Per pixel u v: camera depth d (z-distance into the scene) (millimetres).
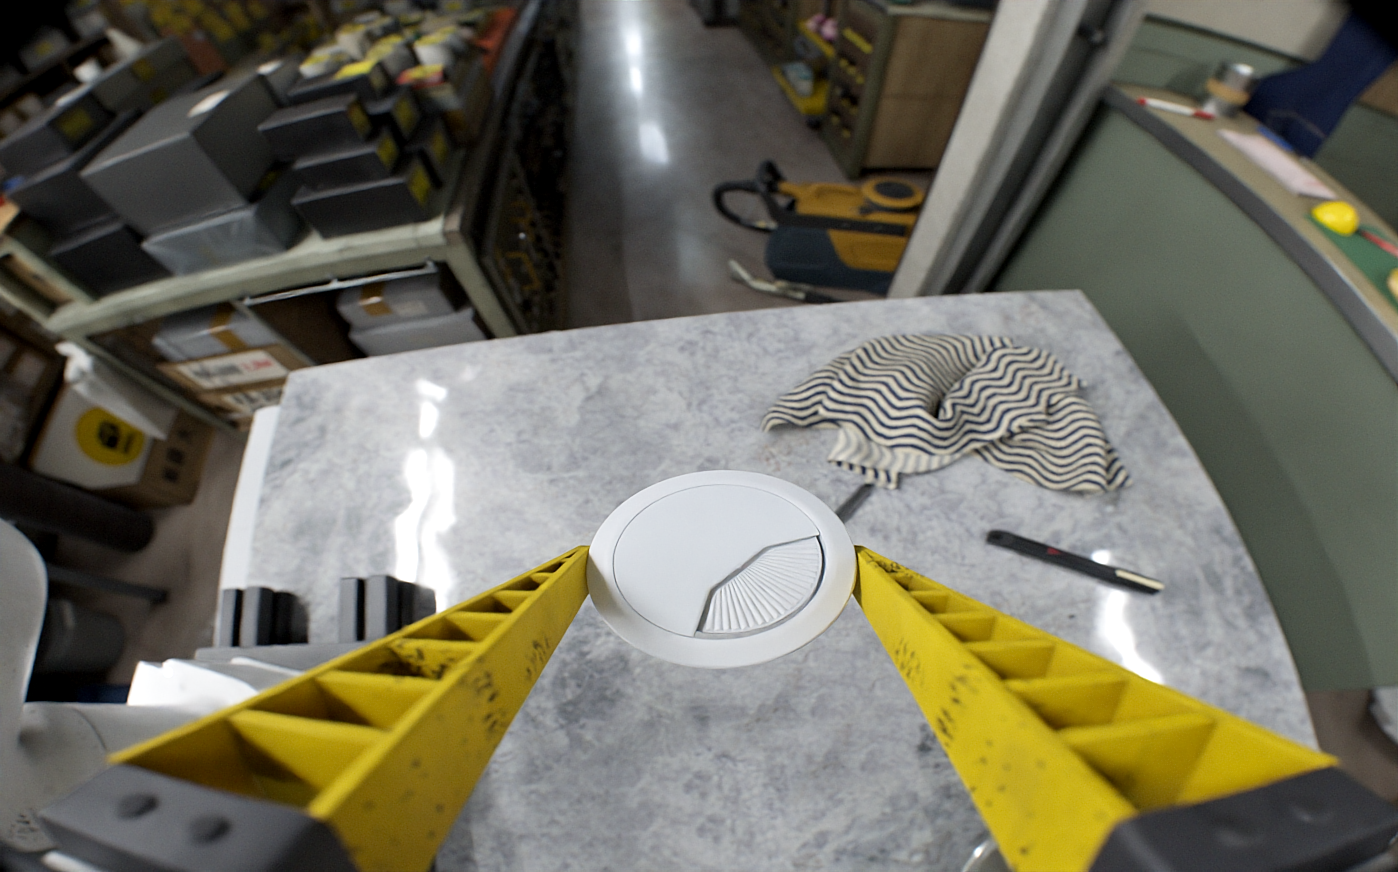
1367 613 463
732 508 160
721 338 527
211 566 1213
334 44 996
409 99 699
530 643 106
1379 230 499
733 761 346
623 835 321
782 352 517
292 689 68
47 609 996
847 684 370
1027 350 490
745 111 2252
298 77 724
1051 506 434
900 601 113
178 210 596
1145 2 508
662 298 1620
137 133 525
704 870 308
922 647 98
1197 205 622
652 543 155
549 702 367
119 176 508
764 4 2325
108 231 575
